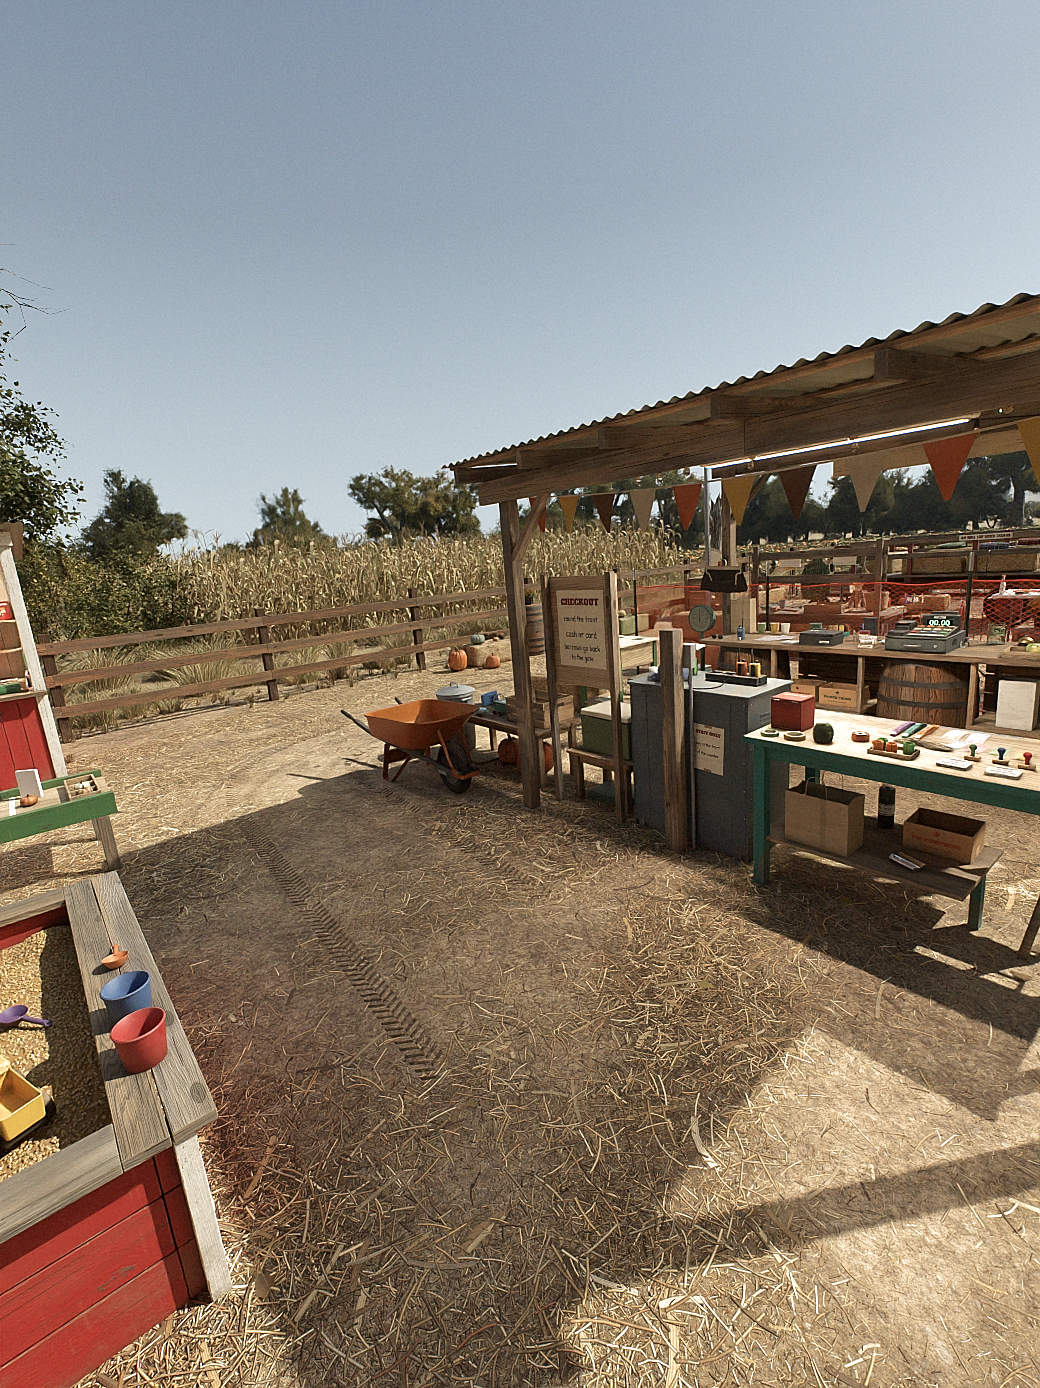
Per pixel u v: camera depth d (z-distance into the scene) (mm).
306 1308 1544
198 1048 2431
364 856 3926
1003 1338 1379
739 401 2550
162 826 4683
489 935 3000
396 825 4351
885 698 4385
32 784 4118
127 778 5925
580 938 2918
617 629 3824
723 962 2672
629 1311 1483
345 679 10219
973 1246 1557
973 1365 1339
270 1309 1548
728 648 5261
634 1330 1447
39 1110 1600
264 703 8859
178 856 4148
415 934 3058
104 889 2645
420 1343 1456
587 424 2978
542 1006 2502
